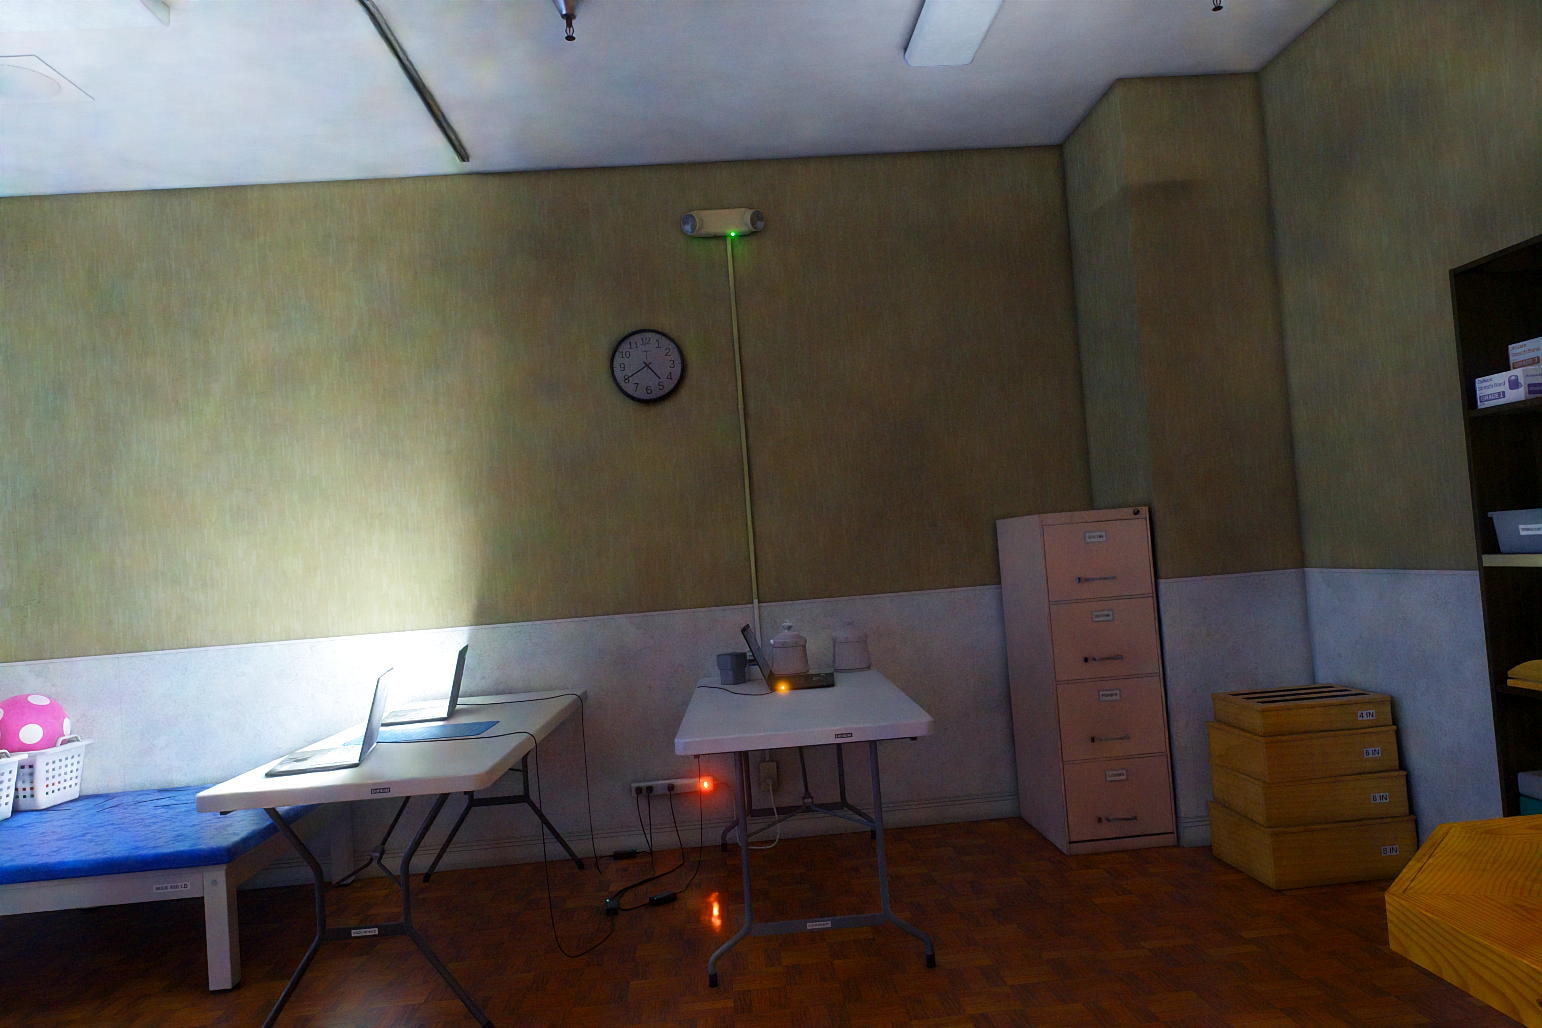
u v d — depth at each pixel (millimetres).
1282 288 4179
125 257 4566
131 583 4511
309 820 4033
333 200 4635
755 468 4710
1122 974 2953
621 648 4629
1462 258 3194
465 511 4617
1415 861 1434
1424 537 3455
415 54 3586
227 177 4516
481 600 4606
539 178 4700
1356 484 3796
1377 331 3617
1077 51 3938
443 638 4580
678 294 4720
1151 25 3778
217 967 3322
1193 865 3847
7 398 4508
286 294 4605
